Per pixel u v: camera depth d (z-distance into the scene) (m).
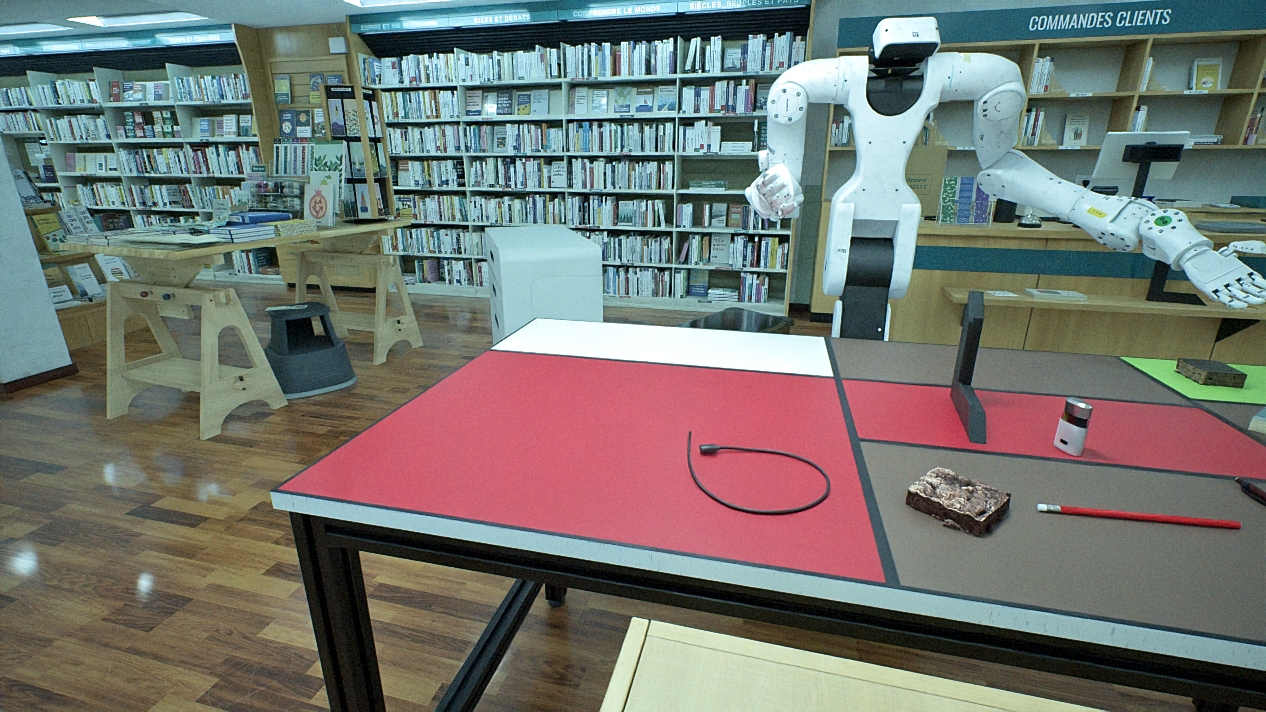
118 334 2.773
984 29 3.683
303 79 5.173
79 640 1.501
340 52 4.986
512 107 4.677
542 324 1.361
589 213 4.812
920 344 1.213
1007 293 2.335
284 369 2.974
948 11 3.927
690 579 0.584
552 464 0.735
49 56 5.720
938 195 2.769
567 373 1.049
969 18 3.686
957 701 0.432
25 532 1.936
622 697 0.434
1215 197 3.844
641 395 0.951
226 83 5.262
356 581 0.751
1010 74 1.254
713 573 0.563
